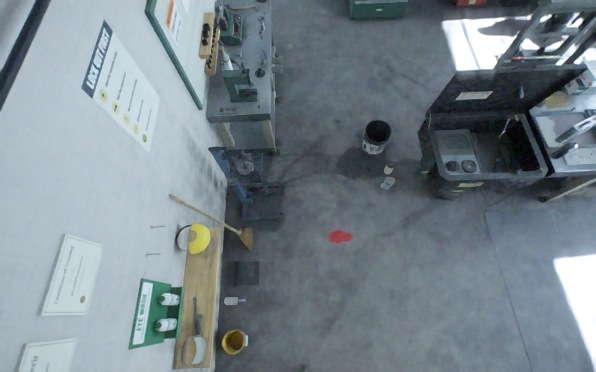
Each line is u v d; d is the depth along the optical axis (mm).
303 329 2855
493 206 3324
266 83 2948
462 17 4578
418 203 3355
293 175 3526
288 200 3399
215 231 2293
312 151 3654
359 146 3672
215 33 2967
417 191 3415
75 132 1200
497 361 2720
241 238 2970
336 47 4365
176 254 2059
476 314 2880
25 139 988
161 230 1864
